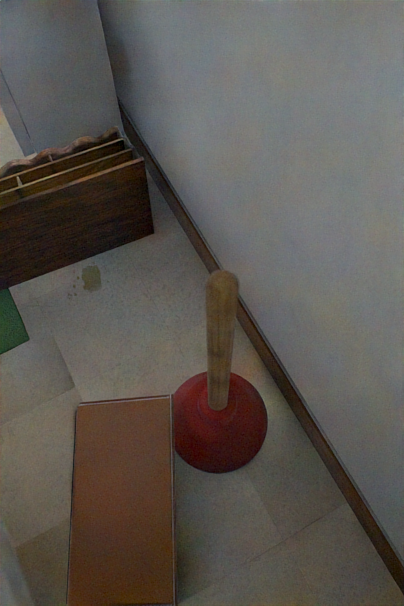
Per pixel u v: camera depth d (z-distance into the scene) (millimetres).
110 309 861
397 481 566
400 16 277
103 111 911
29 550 726
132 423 710
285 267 583
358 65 324
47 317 857
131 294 870
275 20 384
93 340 841
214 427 697
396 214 356
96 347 836
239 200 621
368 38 306
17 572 305
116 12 731
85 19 758
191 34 532
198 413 703
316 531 732
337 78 349
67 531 735
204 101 581
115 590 638
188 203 838
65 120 887
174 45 588
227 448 712
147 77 735
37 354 833
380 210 371
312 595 702
